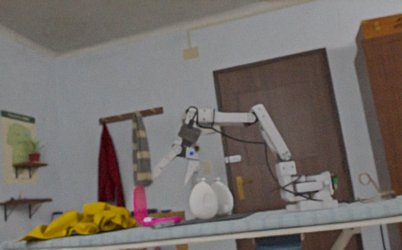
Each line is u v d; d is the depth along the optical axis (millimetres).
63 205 3891
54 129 3971
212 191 990
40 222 3531
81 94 4032
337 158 3227
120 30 3777
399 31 2801
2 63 3406
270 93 3470
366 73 2803
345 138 3234
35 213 3489
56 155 3930
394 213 702
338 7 3417
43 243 958
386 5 3300
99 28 3686
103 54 4031
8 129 3342
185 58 3753
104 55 4026
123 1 3263
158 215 3278
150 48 3886
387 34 2742
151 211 3544
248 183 3403
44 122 3837
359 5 3367
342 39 3365
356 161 3182
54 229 979
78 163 3916
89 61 4066
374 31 2847
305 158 3300
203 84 3666
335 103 3296
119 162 3789
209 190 982
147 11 3476
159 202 3609
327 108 3312
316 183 888
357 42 3164
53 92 4062
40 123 3775
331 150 3250
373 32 2848
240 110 3518
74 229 949
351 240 3100
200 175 3537
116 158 3753
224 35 3682
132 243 847
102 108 3936
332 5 3435
